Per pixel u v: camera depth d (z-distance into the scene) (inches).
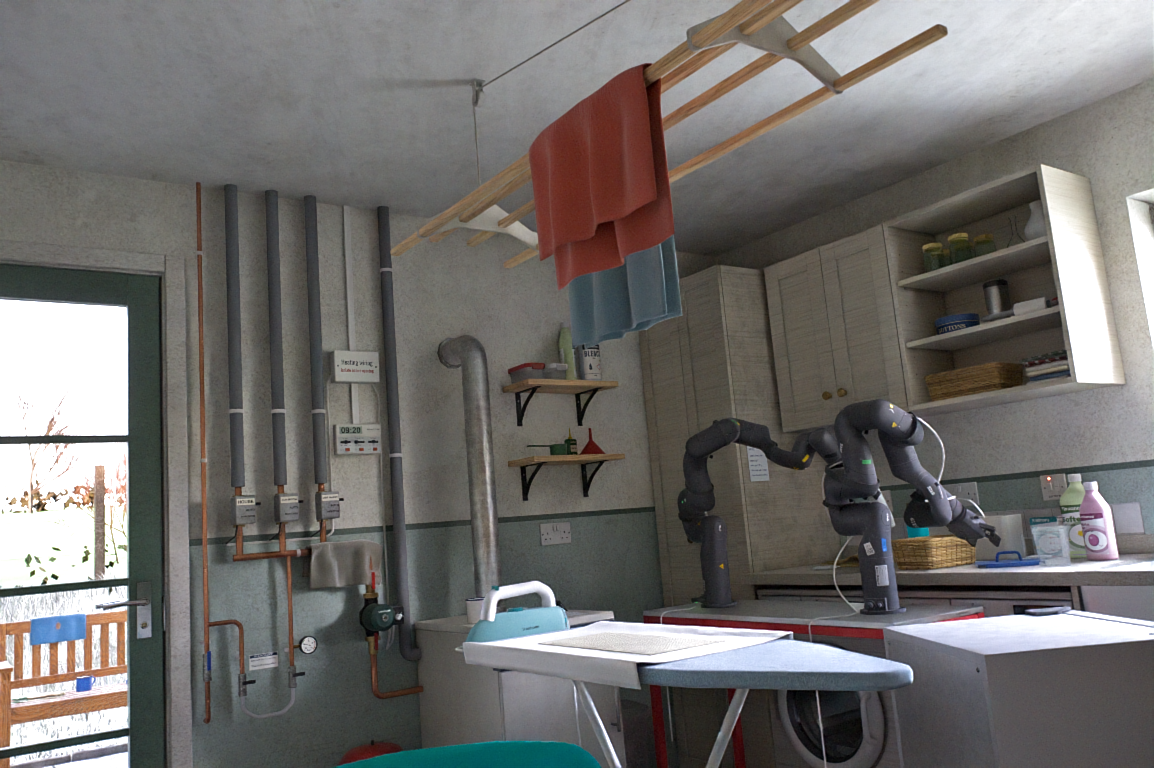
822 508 153.14
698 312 152.80
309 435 128.43
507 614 93.65
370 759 56.48
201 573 117.37
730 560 145.39
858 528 105.41
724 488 146.86
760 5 58.09
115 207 119.27
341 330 133.84
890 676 56.28
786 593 134.26
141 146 112.23
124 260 118.16
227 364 123.80
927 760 75.62
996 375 122.01
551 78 103.76
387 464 134.21
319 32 90.67
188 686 113.66
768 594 137.16
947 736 71.55
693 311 153.81
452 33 92.82
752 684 60.23
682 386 155.14
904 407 130.69
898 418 103.94
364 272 137.51
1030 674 64.66
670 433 157.84
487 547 131.21
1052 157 126.63
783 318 149.96
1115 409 119.14
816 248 144.39
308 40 91.93
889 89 113.57
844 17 64.46
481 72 101.12
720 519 127.66
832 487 107.26
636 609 154.79
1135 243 117.86
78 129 106.56
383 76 100.23
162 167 118.70
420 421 138.40
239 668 117.94
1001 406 131.80
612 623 92.70
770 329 153.66
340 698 124.48
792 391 148.10
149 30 87.93
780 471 149.05
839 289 140.62
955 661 69.25
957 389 126.28
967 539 113.56
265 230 130.04
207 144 113.17
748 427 125.42
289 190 129.71
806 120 120.62
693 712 151.52
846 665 59.55
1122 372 117.94
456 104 108.10
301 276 131.85
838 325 140.53
